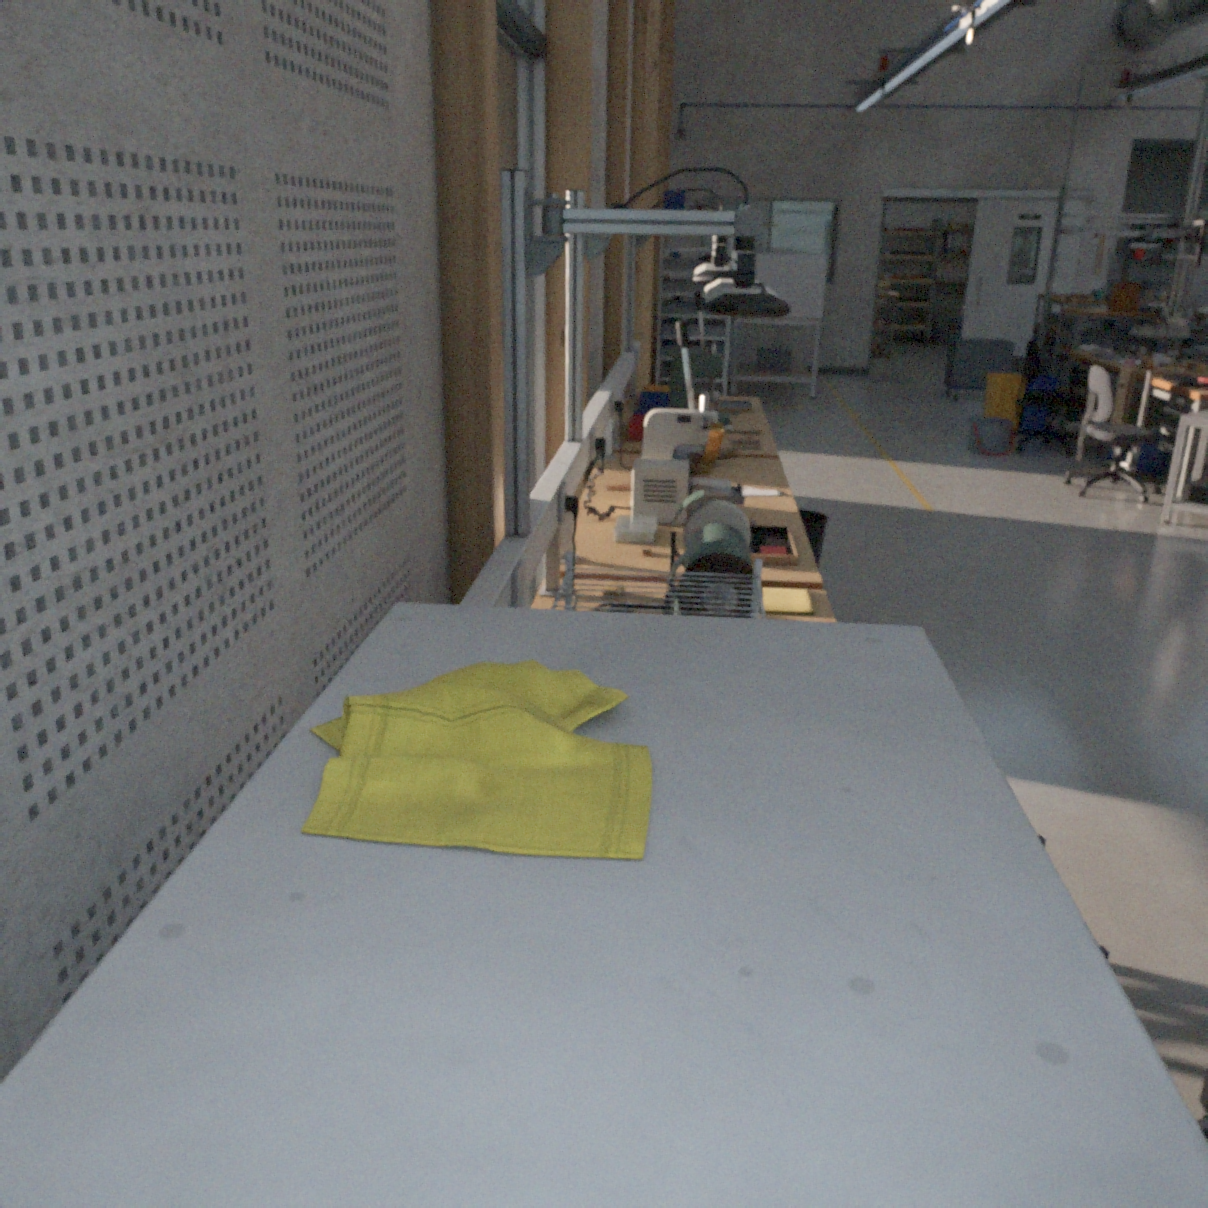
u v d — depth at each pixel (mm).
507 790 670
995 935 544
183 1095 436
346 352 1486
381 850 609
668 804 663
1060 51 12247
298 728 755
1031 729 3892
